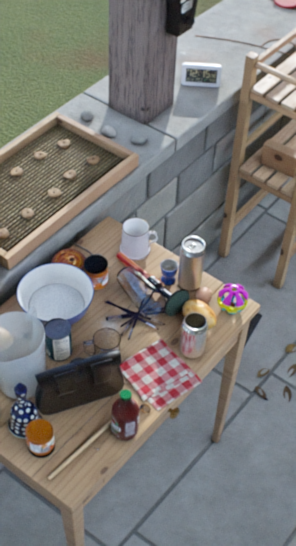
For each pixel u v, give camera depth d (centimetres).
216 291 223.9
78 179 241.3
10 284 220.8
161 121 263.5
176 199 288.8
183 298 215.7
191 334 200.4
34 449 184.9
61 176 242.0
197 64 272.7
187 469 268.6
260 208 352.6
